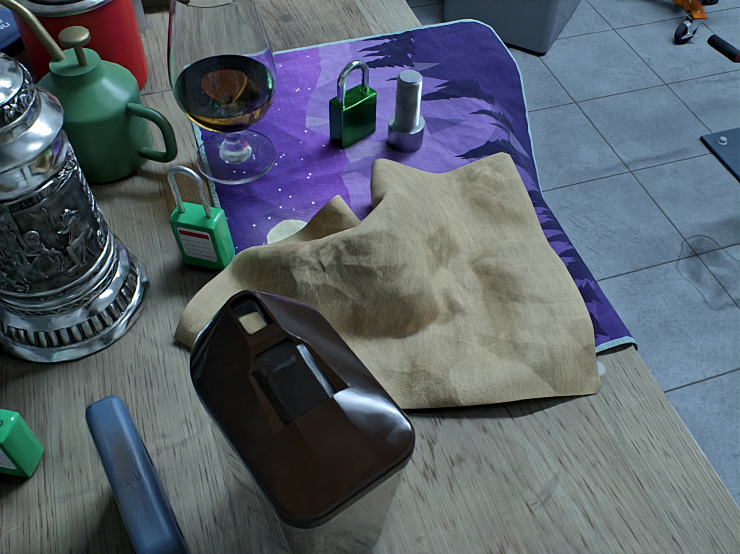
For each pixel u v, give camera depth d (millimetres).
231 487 424
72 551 399
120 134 554
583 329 479
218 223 492
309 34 718
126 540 403
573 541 408
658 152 1950
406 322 483
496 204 558
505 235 548
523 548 405
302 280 472
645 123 2026
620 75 2166
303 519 282
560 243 543
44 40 526
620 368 480
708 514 419
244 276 509
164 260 531
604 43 2270
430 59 691
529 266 509
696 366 1525
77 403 456
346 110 580
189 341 479
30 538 403
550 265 514
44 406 454
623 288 1653
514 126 672
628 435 450
